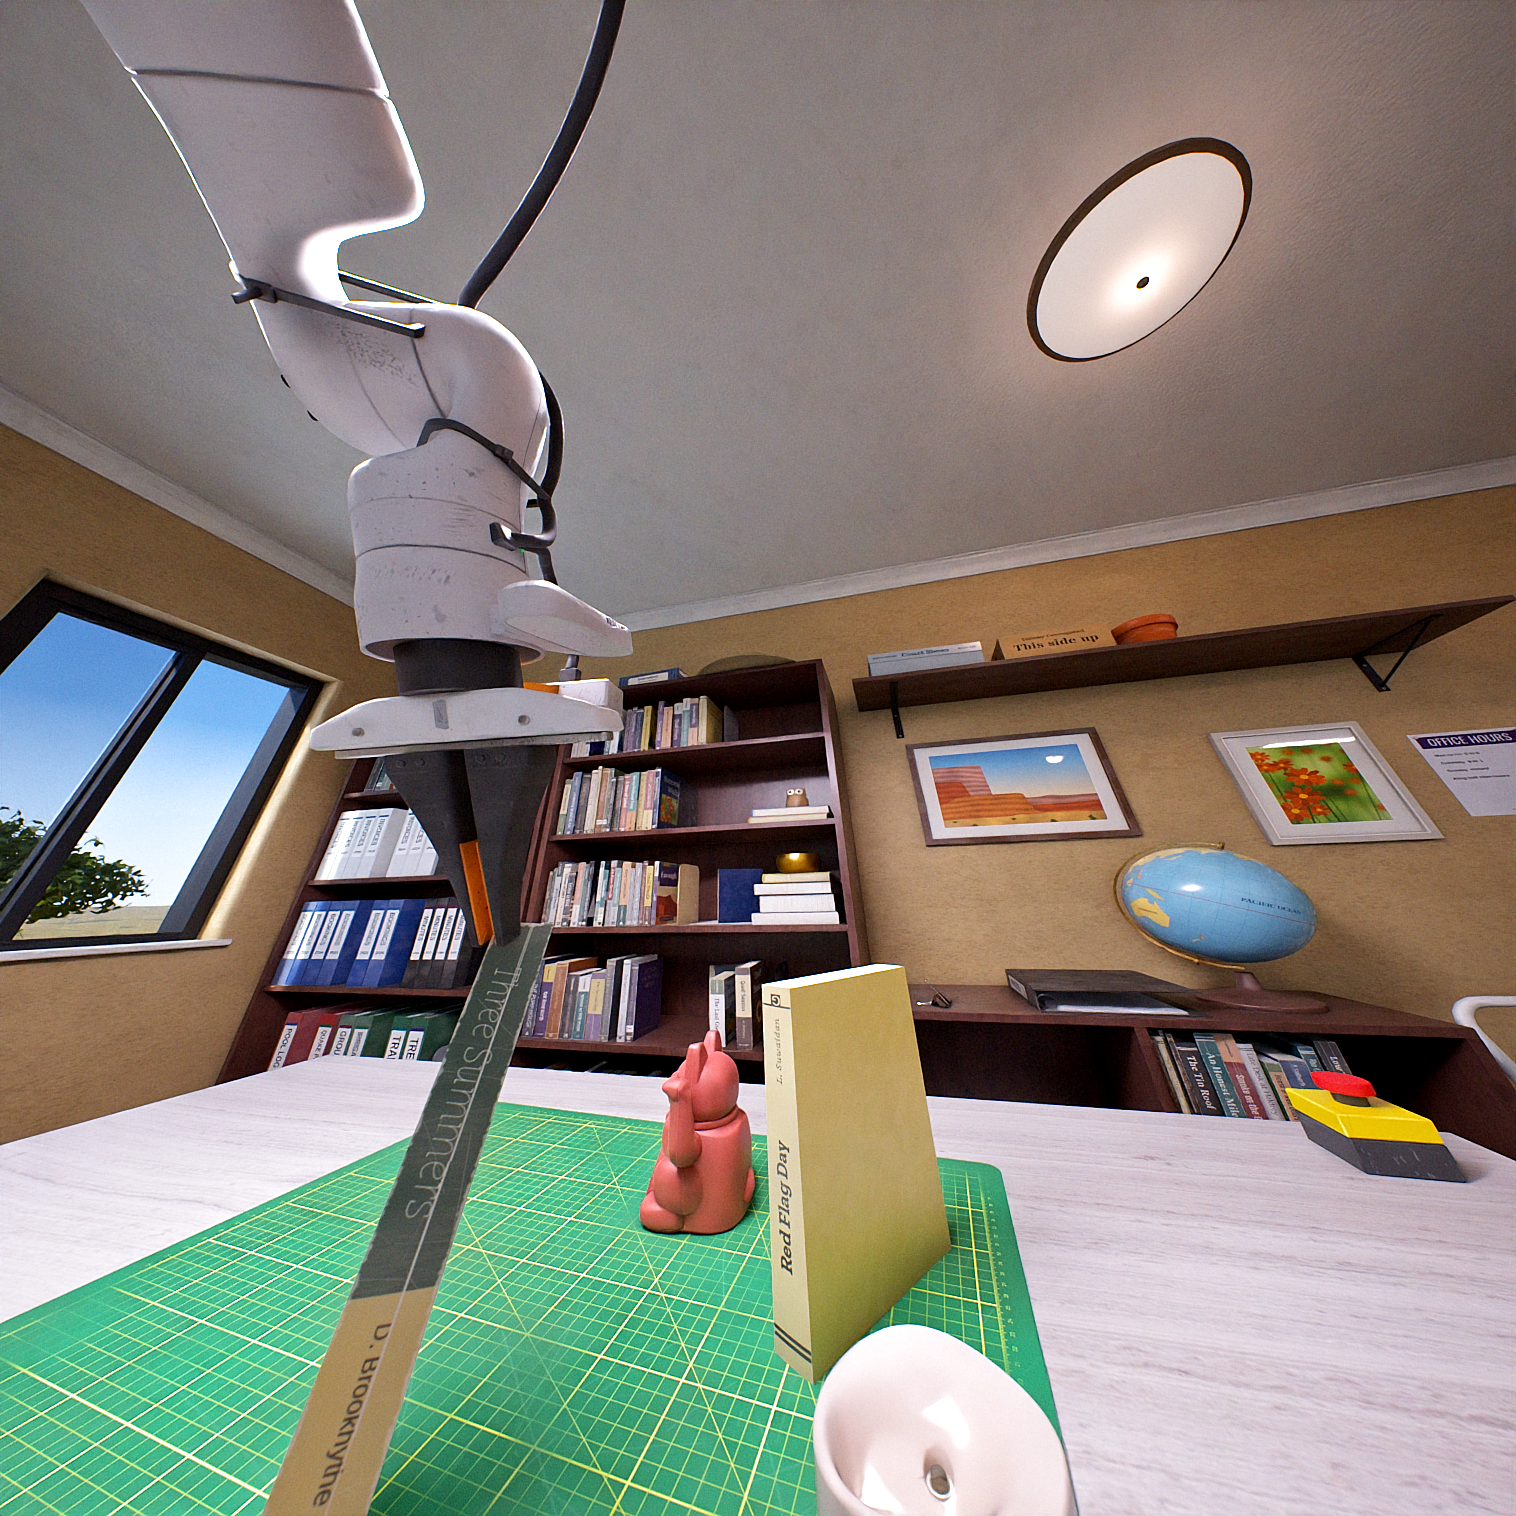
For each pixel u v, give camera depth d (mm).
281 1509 131
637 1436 225
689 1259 335
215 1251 354
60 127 785
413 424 219
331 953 1404
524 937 241
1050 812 1356
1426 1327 273
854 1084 340
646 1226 366
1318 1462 210
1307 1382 244
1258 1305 290
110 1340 282
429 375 204
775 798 1578
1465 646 1299
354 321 195
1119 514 1643
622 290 1011
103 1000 1185
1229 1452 215
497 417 213
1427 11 709
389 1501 203
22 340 1075
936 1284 309
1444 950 1036
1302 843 1173
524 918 1292
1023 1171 435
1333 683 1339
